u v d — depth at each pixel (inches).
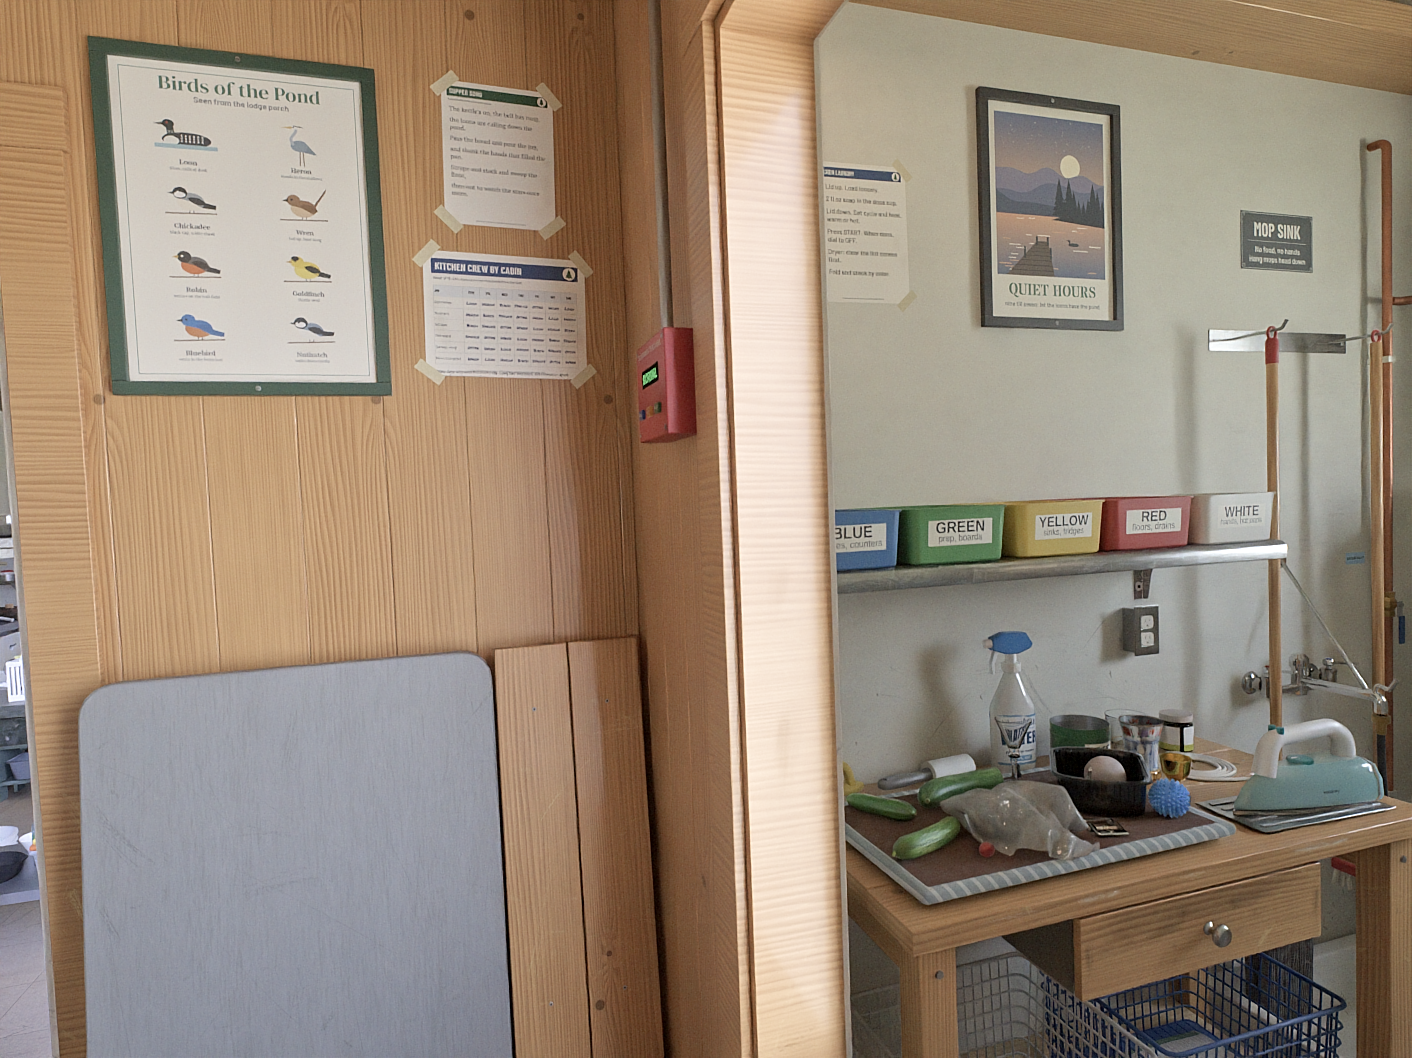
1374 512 77.77
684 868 51.30
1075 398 72.21
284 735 50.90
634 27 52.75
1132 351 74.00
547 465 58.20
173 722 49.15
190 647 51.68
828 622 39.77
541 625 58.41
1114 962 48.10
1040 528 58.84
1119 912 48.11
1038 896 46.88
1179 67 74.69
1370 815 56.18
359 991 51.09
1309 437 81.12
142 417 50.50
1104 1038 58.41
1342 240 81.70
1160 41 71.89
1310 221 80.13
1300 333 80.16
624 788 57.15
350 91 53.33
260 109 51.77
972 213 68.39
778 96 38.16
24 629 48.96
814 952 40.08
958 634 69.21
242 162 51.55
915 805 57.75
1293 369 80.18
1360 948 58.62
